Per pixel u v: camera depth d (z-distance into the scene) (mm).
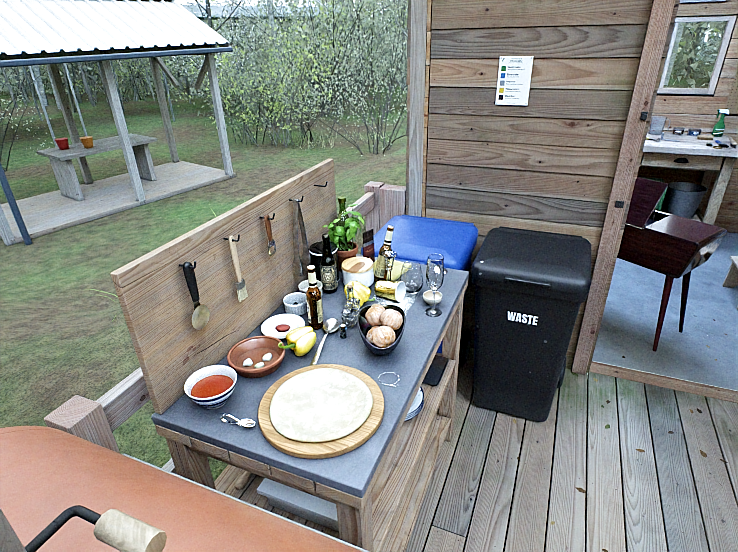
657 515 1903
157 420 1228
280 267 1660
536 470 2111
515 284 1974
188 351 1288
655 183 2718
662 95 4118
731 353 2803
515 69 2140
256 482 1509
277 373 1369
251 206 1447
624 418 2371
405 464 1555
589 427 2325
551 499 1980
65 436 860
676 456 2157
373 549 1236
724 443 2215
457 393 2565
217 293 1363
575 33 1998
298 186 1685
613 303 3333
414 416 1715
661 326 2783
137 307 1102
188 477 1326
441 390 1865
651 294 3427
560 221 2367
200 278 1286
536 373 2187
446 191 2536
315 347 1475
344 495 1050
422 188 2576
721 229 2624
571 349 2658
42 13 5946
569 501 1970
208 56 7228
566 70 2071
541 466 2129
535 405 2287
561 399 2502
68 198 7173
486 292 2068
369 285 1778
